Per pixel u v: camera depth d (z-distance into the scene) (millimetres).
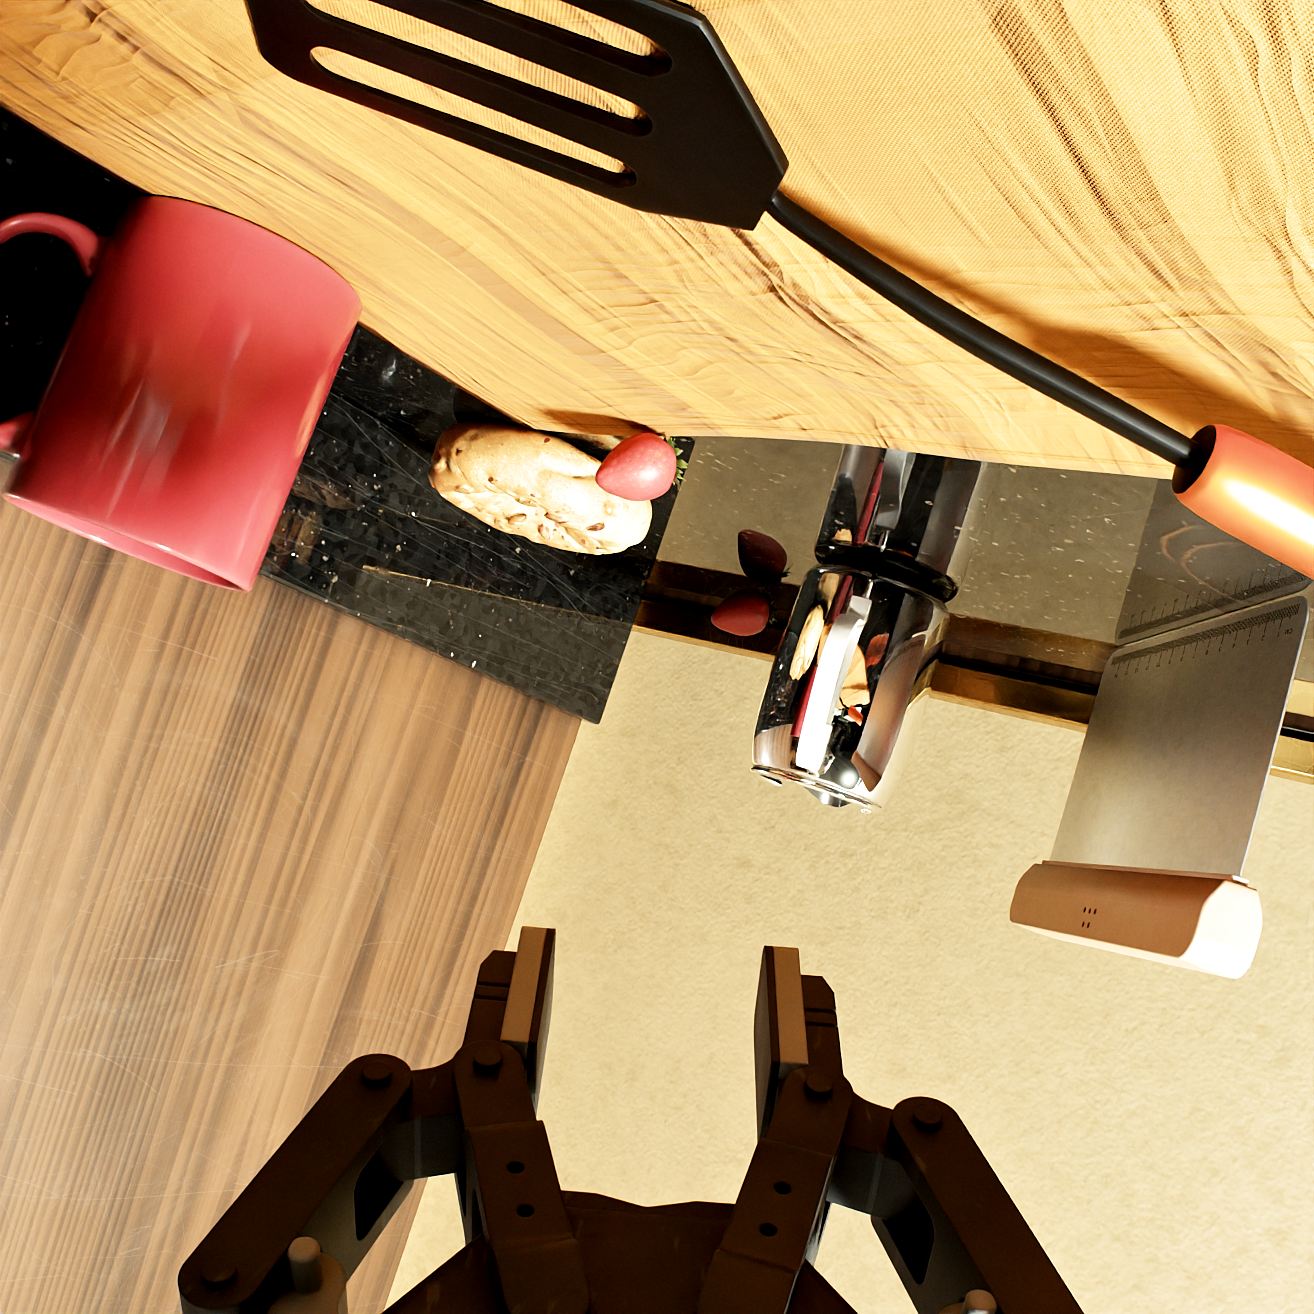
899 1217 245
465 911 723
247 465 418
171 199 409
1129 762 517
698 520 598
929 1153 235
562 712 752
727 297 355
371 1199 243
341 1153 226
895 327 338
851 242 274
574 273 372
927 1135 239
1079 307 295
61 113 371
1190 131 221
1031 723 675
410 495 628
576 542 593
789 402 416
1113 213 254
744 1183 220
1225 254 253
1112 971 622
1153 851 471
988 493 438
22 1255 553
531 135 302
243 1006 622
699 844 759
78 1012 557
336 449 592
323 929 651
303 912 640
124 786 556
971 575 538
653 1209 223
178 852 582
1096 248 269
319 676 623
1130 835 495
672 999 741
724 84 244
